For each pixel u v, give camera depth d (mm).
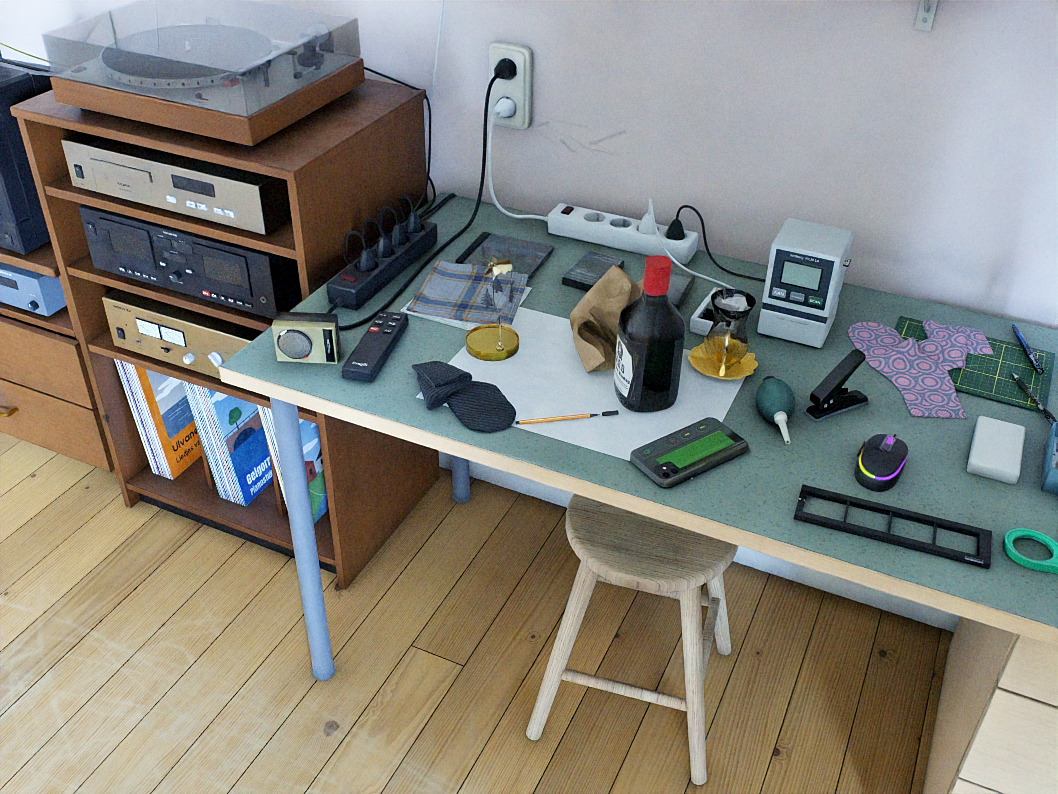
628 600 2206
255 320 1893
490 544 2334
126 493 2382
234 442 2242
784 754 1907
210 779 1844
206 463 2307
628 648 2101
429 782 1847
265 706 1972
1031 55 1541
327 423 1961
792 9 1650
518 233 1950
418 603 2188
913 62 1616
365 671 2042
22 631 2108
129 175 1834
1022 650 1330
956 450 1448
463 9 1892
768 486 1379
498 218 1998
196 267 1891
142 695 1987
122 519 2378
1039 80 1555
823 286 1583
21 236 2056
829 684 2038
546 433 1460
